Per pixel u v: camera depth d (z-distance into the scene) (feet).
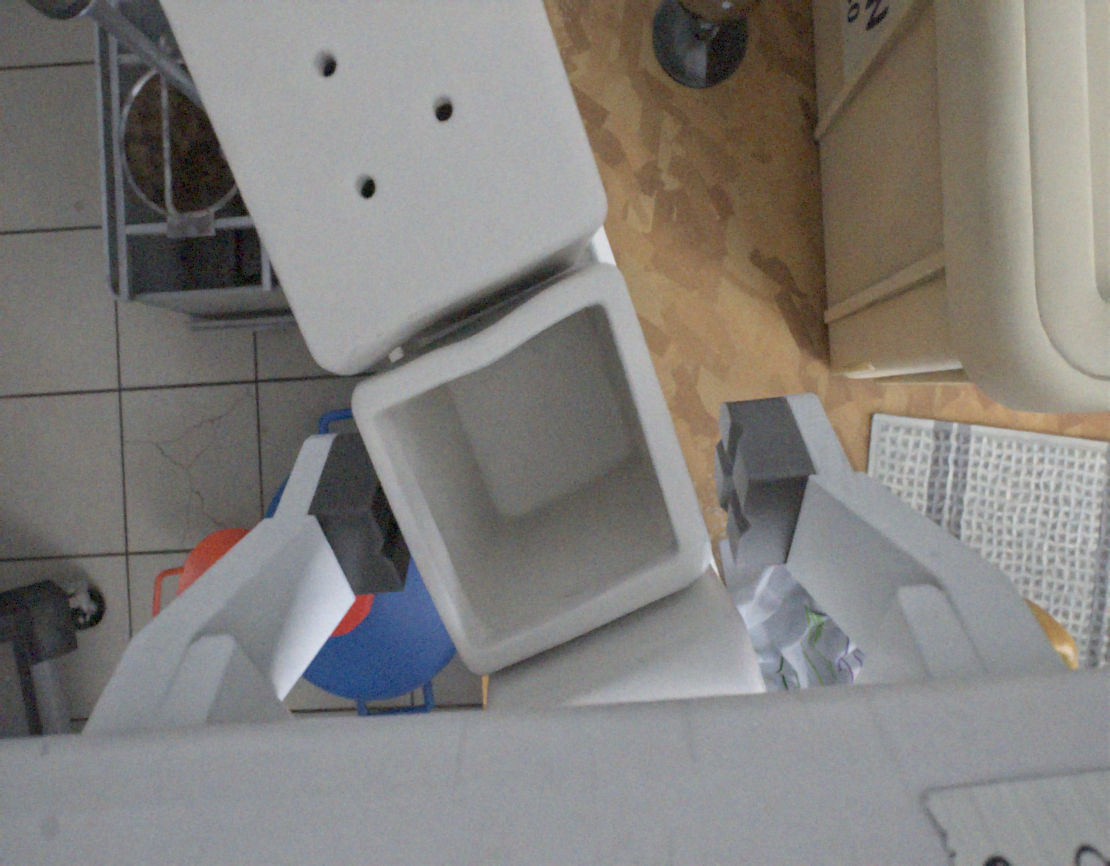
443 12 0.213
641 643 0.268
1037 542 1.431
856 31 1.189
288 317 3.296
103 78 2.807
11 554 3.943
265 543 0.256
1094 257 0.738
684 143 1.463
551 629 0.278
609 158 1.469
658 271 1.465
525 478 0.453
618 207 1.468
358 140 0.218
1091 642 1.426
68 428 3.931
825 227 1.411
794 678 1.404
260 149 0.217
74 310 3.929
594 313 0.370
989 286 0.738
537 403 0.444
